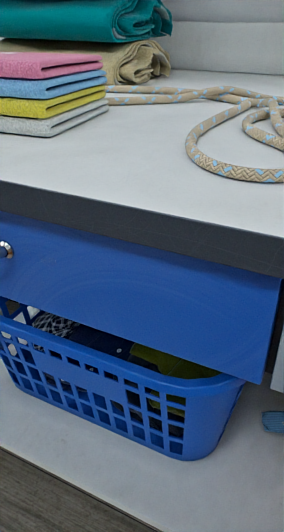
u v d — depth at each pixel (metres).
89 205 0.336
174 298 0.382
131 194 0.338
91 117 0.547
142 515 0.731
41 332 0.734
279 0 0.805
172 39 0.901
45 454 0.829
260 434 0.862
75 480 0.785
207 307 0.369
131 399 0.873
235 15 0.850
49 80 0.458
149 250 0.368
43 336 0.725
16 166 0.398
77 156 0.421
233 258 0.299
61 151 0.436
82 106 0.533
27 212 0.372
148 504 0.745
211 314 0.371
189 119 0.544
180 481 0.780
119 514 0.972
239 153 0.424
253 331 0.359
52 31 0.709
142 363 0.940
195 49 0.890
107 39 0.672
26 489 1.024
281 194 0.335
